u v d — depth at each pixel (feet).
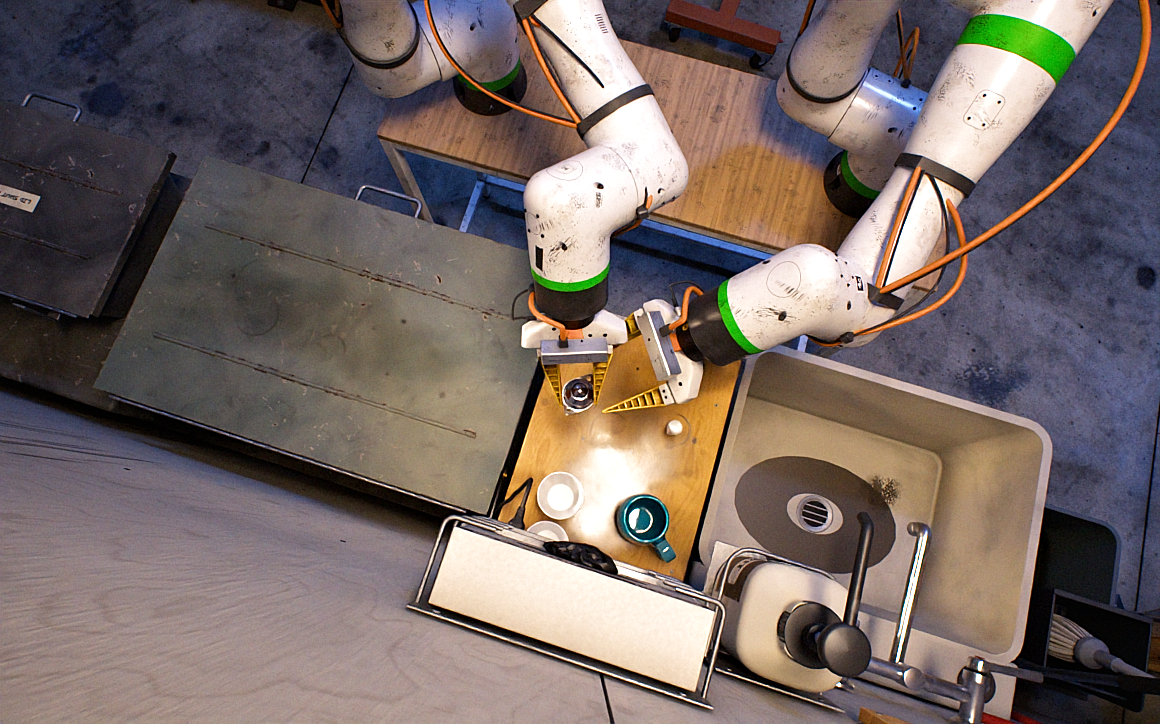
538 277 2.793
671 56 4.679
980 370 7.280
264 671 1.062
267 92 8.007
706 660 2.634
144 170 4.515
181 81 8.036
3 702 0.726
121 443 3.926
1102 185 7.776
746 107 4.592
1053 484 7.010
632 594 1.900
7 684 0.767
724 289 2.760
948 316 7.416
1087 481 7.018
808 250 2.525
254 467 5.464
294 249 4.393
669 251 7.575
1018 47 2.446
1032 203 2.279
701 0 8.317
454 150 4.511
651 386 4.218
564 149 4.516
